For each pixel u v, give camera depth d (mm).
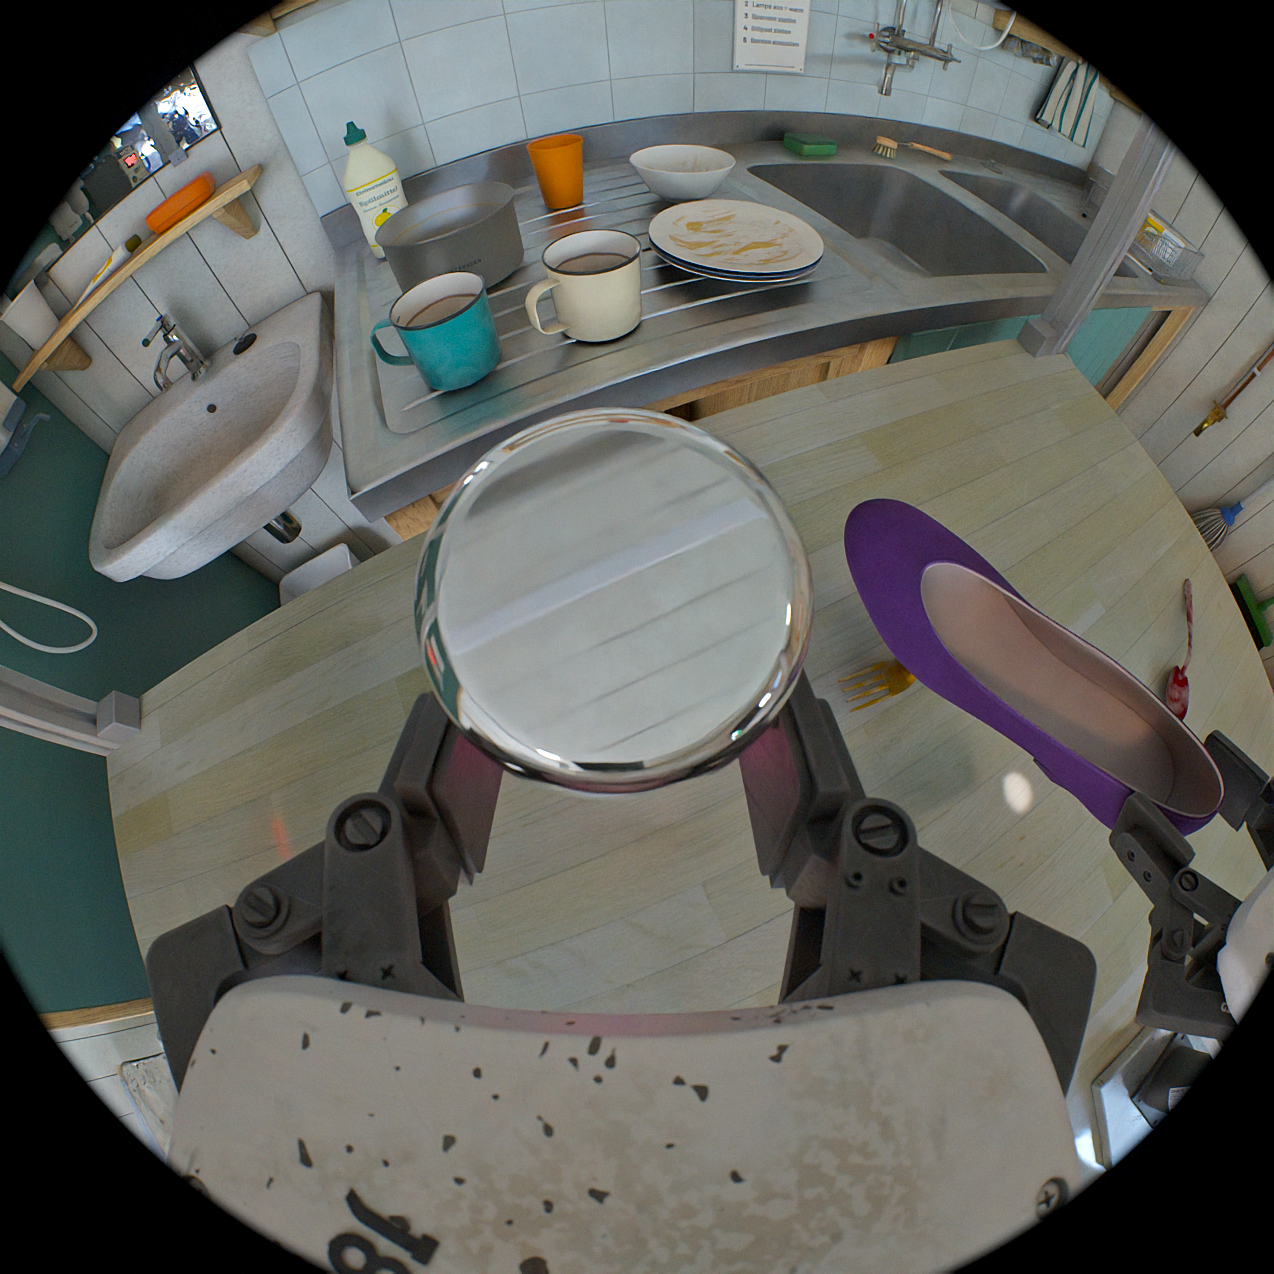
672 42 433
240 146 328
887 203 710
